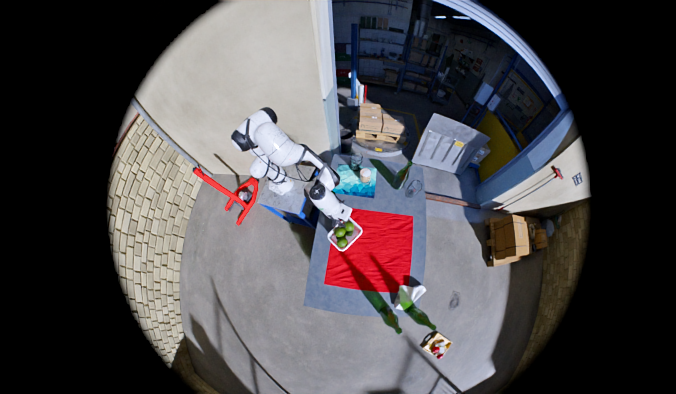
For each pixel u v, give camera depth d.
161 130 0.634
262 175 0.728
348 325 1.300
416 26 1.183
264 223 1.726
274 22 0.240
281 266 1.540
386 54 2.240
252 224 1.718
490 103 1.244
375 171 1.101
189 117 0.711
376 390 0.848
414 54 1.894
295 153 0.480
